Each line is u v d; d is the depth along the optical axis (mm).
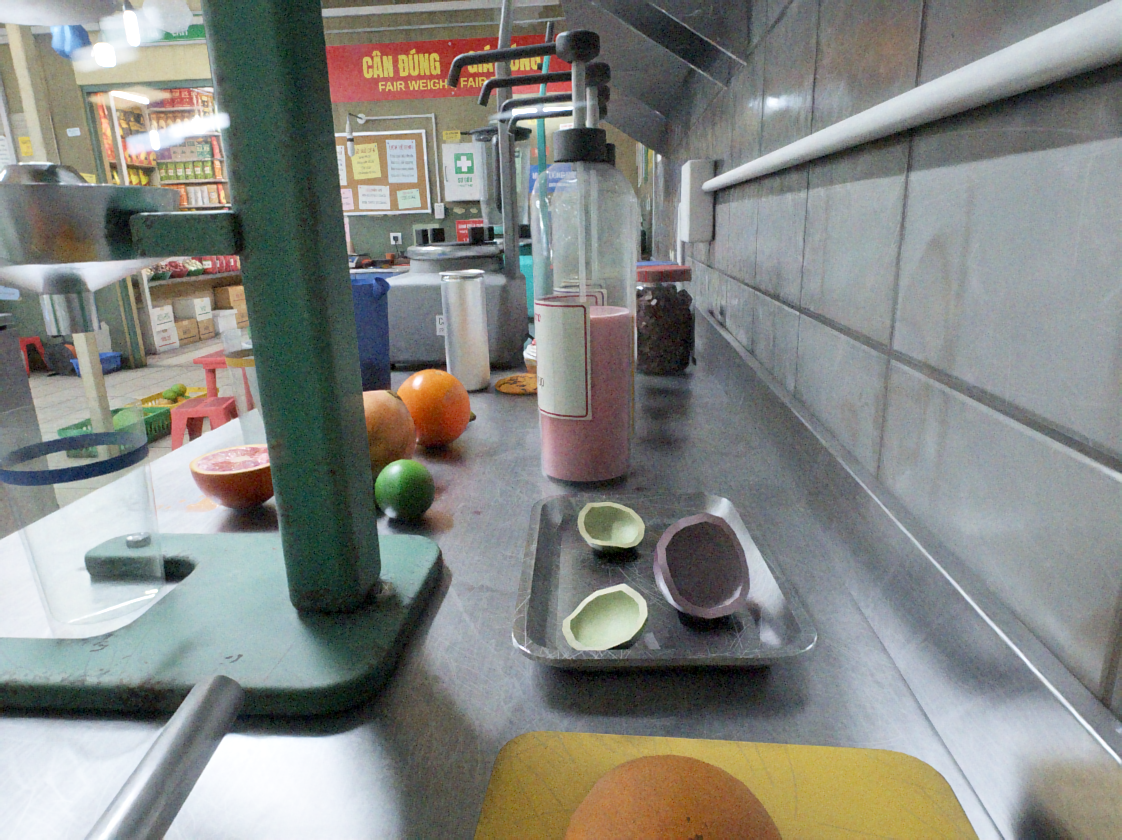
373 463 591
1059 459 241
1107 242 217
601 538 483
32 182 335
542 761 276
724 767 270
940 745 297
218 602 399
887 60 391
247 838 262
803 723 313
